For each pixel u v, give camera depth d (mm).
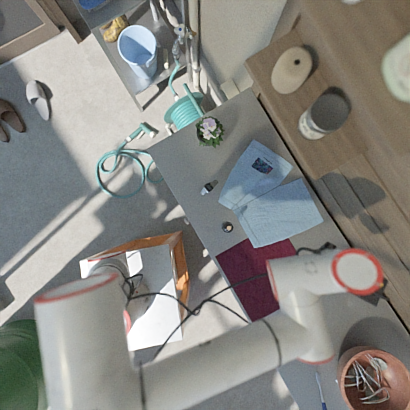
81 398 353
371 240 823
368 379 879
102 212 1738
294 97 621
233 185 939
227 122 952
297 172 946
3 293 1719
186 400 410
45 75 1770
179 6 1364
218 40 1138
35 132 1757
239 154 948
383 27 380
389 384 885
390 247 758
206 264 1727
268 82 622
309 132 579
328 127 543
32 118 1760
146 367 432
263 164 942
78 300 362
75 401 353
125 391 390
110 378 372
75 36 1717
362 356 901
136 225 1735
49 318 358
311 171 615
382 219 716
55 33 1757
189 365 426
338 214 913
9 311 1715
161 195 1743
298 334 474
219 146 949
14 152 1751
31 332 1593
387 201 659
